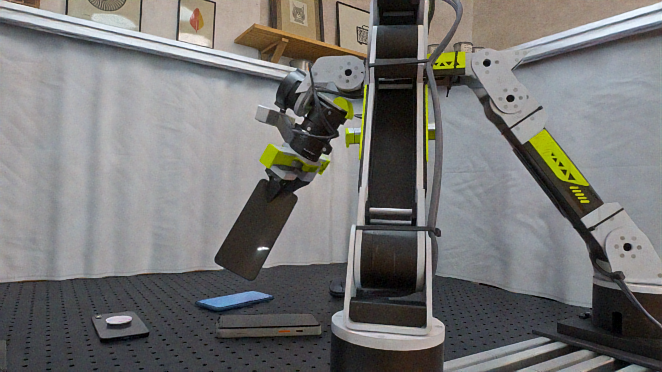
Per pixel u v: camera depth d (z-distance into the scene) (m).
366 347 0.318
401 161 0.454
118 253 1.158
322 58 0.682
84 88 1.124
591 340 0.591
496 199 1.223
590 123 1.024
